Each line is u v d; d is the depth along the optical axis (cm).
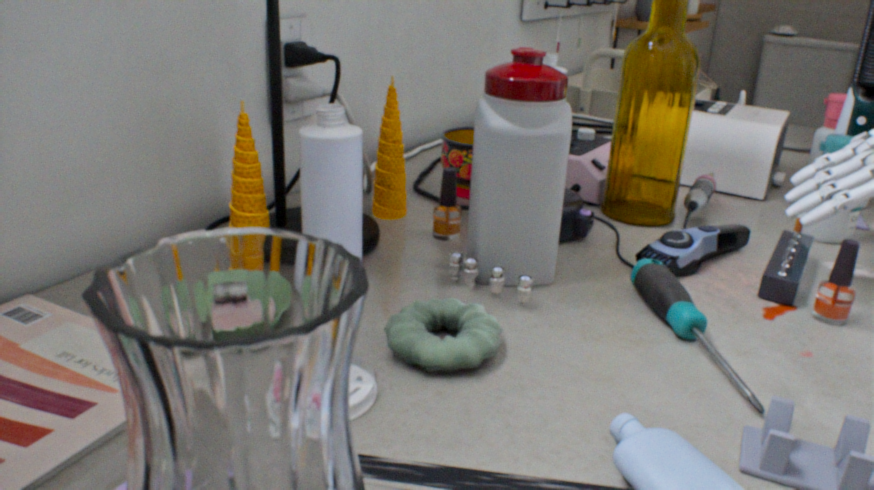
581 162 84.9
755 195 91.4
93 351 49.4
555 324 57.7
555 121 59.0
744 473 41.4
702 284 66.2
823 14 292.9
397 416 45.3
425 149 106.8
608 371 51.4
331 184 56.8
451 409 46.2
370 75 94.0
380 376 49.5
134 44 61.7
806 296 64.9
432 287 63.1
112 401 44.1
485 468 41.0
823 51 281.3
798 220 69.5
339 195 57.3
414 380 49.2
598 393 48.7
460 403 46.9
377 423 44.5
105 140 61.4
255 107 76.7
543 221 61.7
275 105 65.2
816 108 289.8
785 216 86.2
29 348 49.2
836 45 277.9
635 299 62.7
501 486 39.1
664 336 56.6
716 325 58.8
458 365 49.2
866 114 81.1
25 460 38.5
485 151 59.5
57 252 59.8
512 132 58.3
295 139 83.8
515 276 63.5
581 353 53.6
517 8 128.9
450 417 45.4
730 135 91.6
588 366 51.9
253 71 75.2
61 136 57.7
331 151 55.7
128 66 61.7
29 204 56.6
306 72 81.9
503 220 61.3
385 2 93.0
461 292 62.4
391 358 51.7
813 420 46.6
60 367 47.3
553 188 60.7
